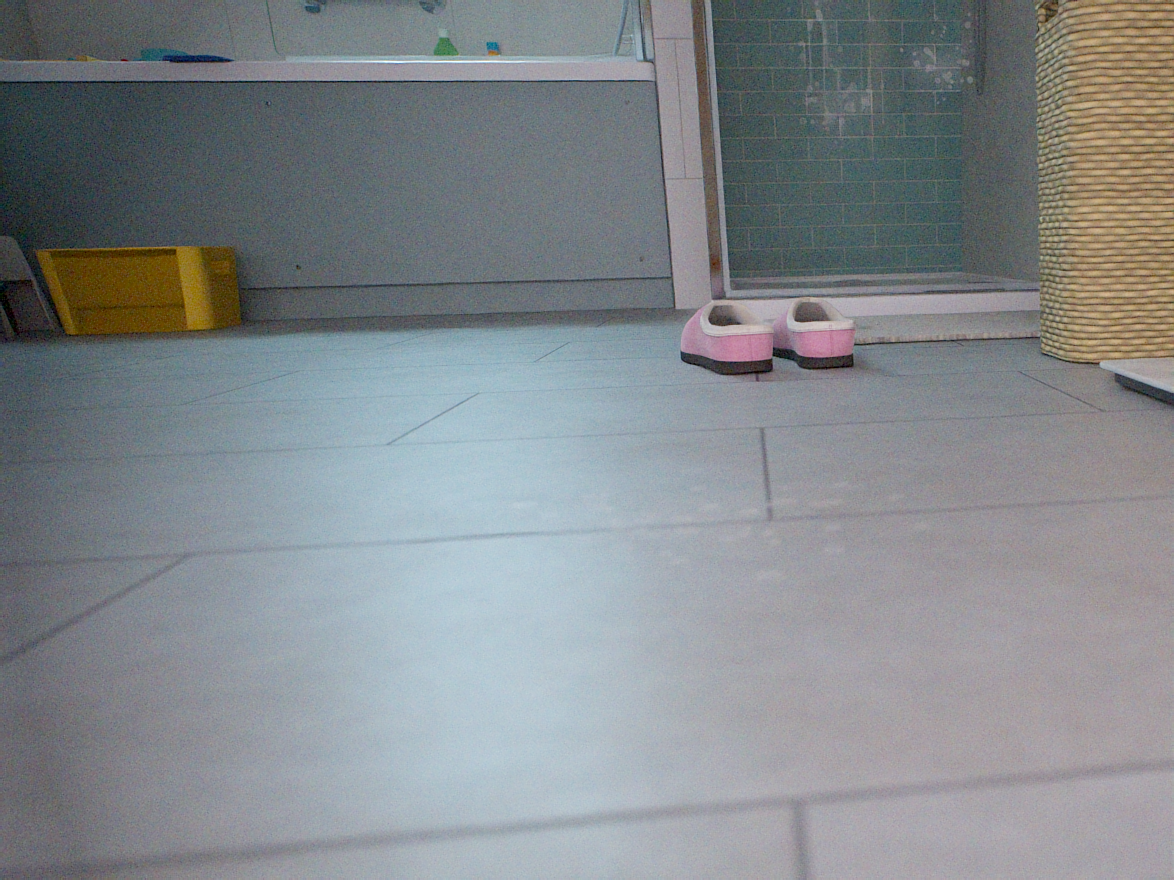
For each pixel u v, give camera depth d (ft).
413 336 6.046
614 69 7.602
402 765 1.002
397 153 7.592
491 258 7.888
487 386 3.762
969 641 1.277
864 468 2.262
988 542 1.691
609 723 1.080
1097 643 1.262
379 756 1.021
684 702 1.125
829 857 0.836
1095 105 3.683
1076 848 0.840
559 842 0.866
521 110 7.630
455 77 7.466
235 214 7.551
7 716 1.129
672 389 3.572
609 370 4.163
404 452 2.562
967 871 0.813
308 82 7.381
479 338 5.806
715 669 1.211
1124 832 0.861
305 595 1.507
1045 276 4.220
